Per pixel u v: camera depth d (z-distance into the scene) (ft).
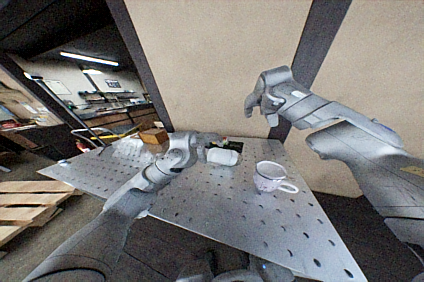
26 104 5.576
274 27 1.484
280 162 1.694
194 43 1.862
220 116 2.657
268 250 0.782
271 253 0.767
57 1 3.818
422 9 1.115
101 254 0.329
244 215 1.011
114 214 0.491
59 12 4.286
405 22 1.187
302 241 0.816
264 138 2.697
